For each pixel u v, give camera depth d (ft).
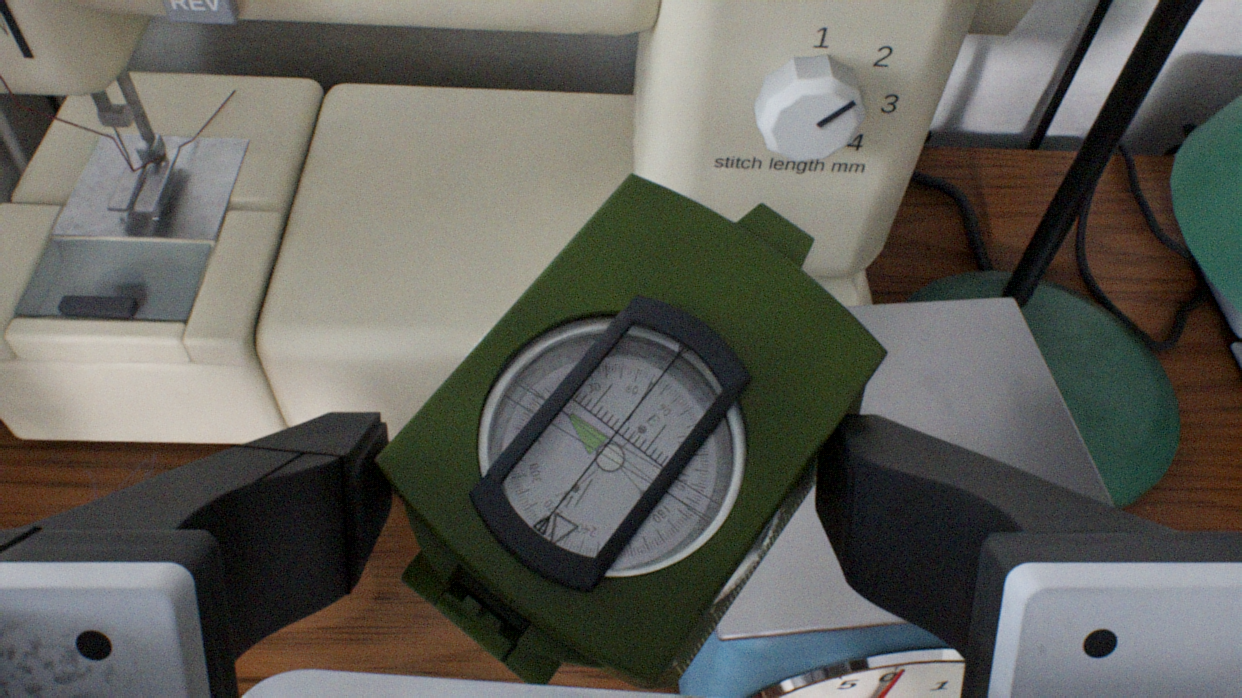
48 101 1.975
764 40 1.033
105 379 1.314
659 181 1.218
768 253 0.497
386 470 0.443
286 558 0.421
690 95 1.096
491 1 1.028
